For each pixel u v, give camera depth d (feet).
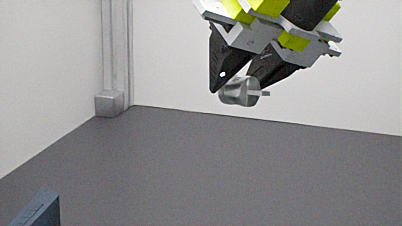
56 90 4.172
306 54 2.579
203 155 4.053
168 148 4.140
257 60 2.616
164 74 4.691
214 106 4.647
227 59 2.426
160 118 4.579
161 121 4.531
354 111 4.389
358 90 4.349
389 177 3.810
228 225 3.325
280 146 4.180
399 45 4.210
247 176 3.807
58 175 3.800
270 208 3.481
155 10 4.595
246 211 3.451
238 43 2.372
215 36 2.423
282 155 4.062
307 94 4.447
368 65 4.292
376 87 4.312
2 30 3.642
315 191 3.652
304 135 4.337
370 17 4.217
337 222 3.359
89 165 3.918
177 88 4.690
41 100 4.038
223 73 2.481
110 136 4.298
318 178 3.792
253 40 2.395
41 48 3.983
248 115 4.596
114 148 4.134
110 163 3.944
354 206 3.507
